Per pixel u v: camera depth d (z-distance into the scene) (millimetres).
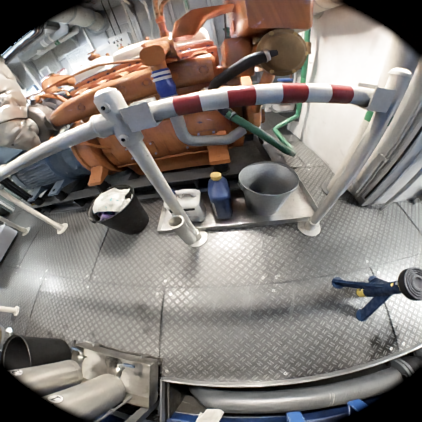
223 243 769
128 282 697
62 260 844
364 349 338
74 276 752
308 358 377
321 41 564
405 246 545
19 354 323
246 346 453
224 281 643
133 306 613
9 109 400
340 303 483
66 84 713
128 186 817
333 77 650
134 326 549
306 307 508
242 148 1304
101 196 738
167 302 612
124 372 387
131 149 318
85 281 730
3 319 551
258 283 612
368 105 207
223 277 656
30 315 586
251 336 475
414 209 655
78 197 1053
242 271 660
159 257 771
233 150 1301
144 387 346
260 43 298
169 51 393
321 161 1082
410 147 388
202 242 782
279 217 810
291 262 645
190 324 538
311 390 287
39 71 1409
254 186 892
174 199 506
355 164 359
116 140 877
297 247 686
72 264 812
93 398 182
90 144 770
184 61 479
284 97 225
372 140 282
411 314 353
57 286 715
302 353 395
